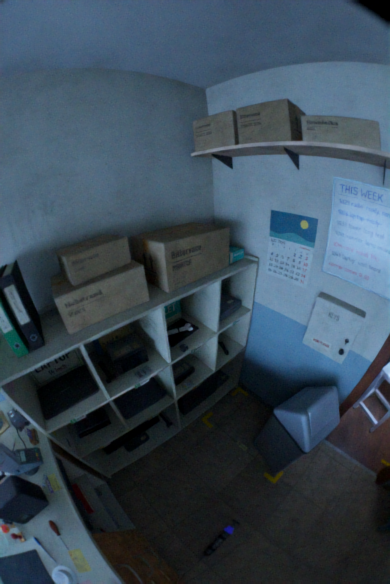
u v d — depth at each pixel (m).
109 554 0.369
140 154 0.884
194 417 1.680
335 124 0.380
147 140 0.860
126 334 1.230
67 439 0.956
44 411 0.806
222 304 1.416
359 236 0.669
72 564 0.266
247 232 1.242
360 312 0.773
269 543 0.695
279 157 0.813
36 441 0.703
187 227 1.084
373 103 0.242
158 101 0.753
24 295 0.649
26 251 0.763
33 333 0.642
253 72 0.550
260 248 1.215
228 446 1.480
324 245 0.858
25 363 0.608
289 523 0.791
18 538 0.287
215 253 1.047
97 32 0.205
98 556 0.322
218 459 1.392
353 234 0.692
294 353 1.295
